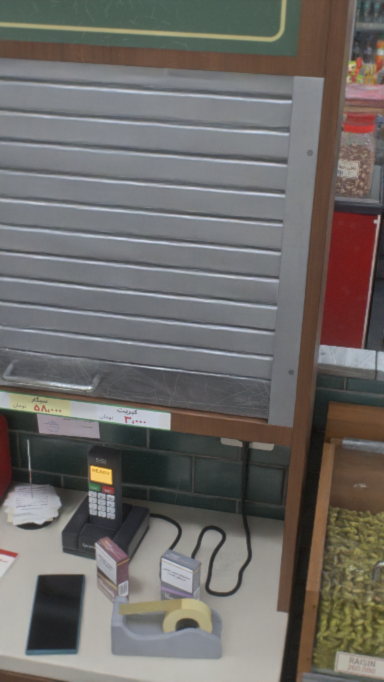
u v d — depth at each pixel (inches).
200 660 46.52
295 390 43.13
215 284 41.81
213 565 53.05
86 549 52.73
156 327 43.49
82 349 44.93
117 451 51.45
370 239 121.83
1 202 42.11
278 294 41.01
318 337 45.90
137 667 46.00
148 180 40.35
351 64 125.97
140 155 39.68
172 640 45.97
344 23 35.16
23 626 48.34
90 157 40.20
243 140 38.45
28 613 49.20
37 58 38.27
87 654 46.69
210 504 57.78
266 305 41.89
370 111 114.73
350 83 120.13
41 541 54.60
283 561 48.06
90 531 52.80
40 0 37.12
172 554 48.71
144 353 44.30
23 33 37.89
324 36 35.53
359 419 51.83
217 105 37.99
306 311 41.11
